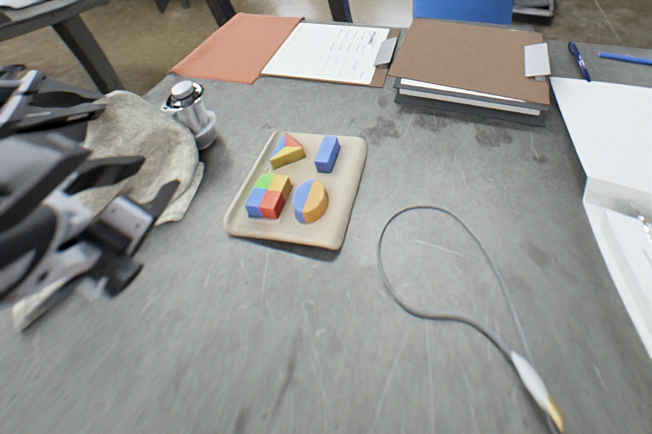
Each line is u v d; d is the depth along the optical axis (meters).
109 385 0.451
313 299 0.452
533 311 0.435
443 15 1.618
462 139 0.632
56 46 2.709
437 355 0.410
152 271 0.511
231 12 1.424
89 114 0.546
